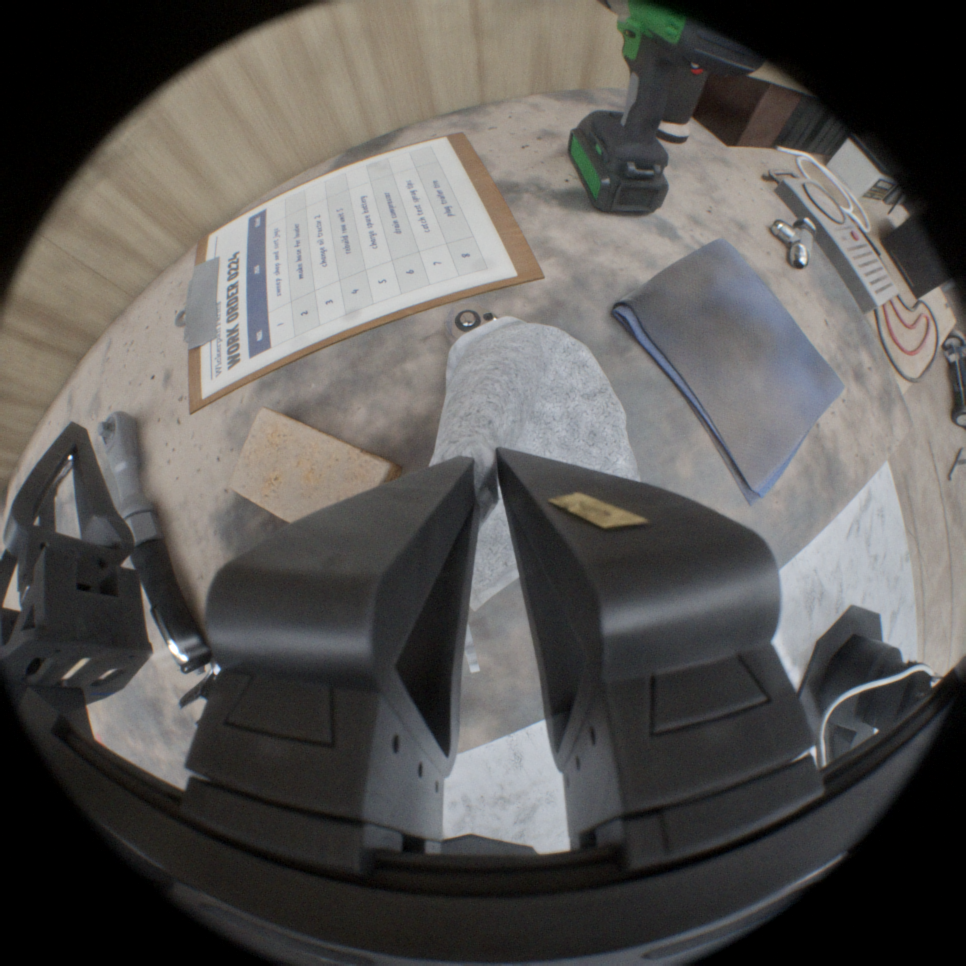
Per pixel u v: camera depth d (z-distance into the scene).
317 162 0.283
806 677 0.328
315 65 0.163
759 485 0.230
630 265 0.254
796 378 0.234
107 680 0.075
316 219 0.269
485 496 0.091
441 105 0.271
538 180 0.266
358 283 0.259
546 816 0.338
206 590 0.248
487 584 0.235
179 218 0.242
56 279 0.173
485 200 0.263
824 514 0.229
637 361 0.247
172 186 0.201
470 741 0.230
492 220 0.260
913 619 0.320
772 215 0.255
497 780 0.346
